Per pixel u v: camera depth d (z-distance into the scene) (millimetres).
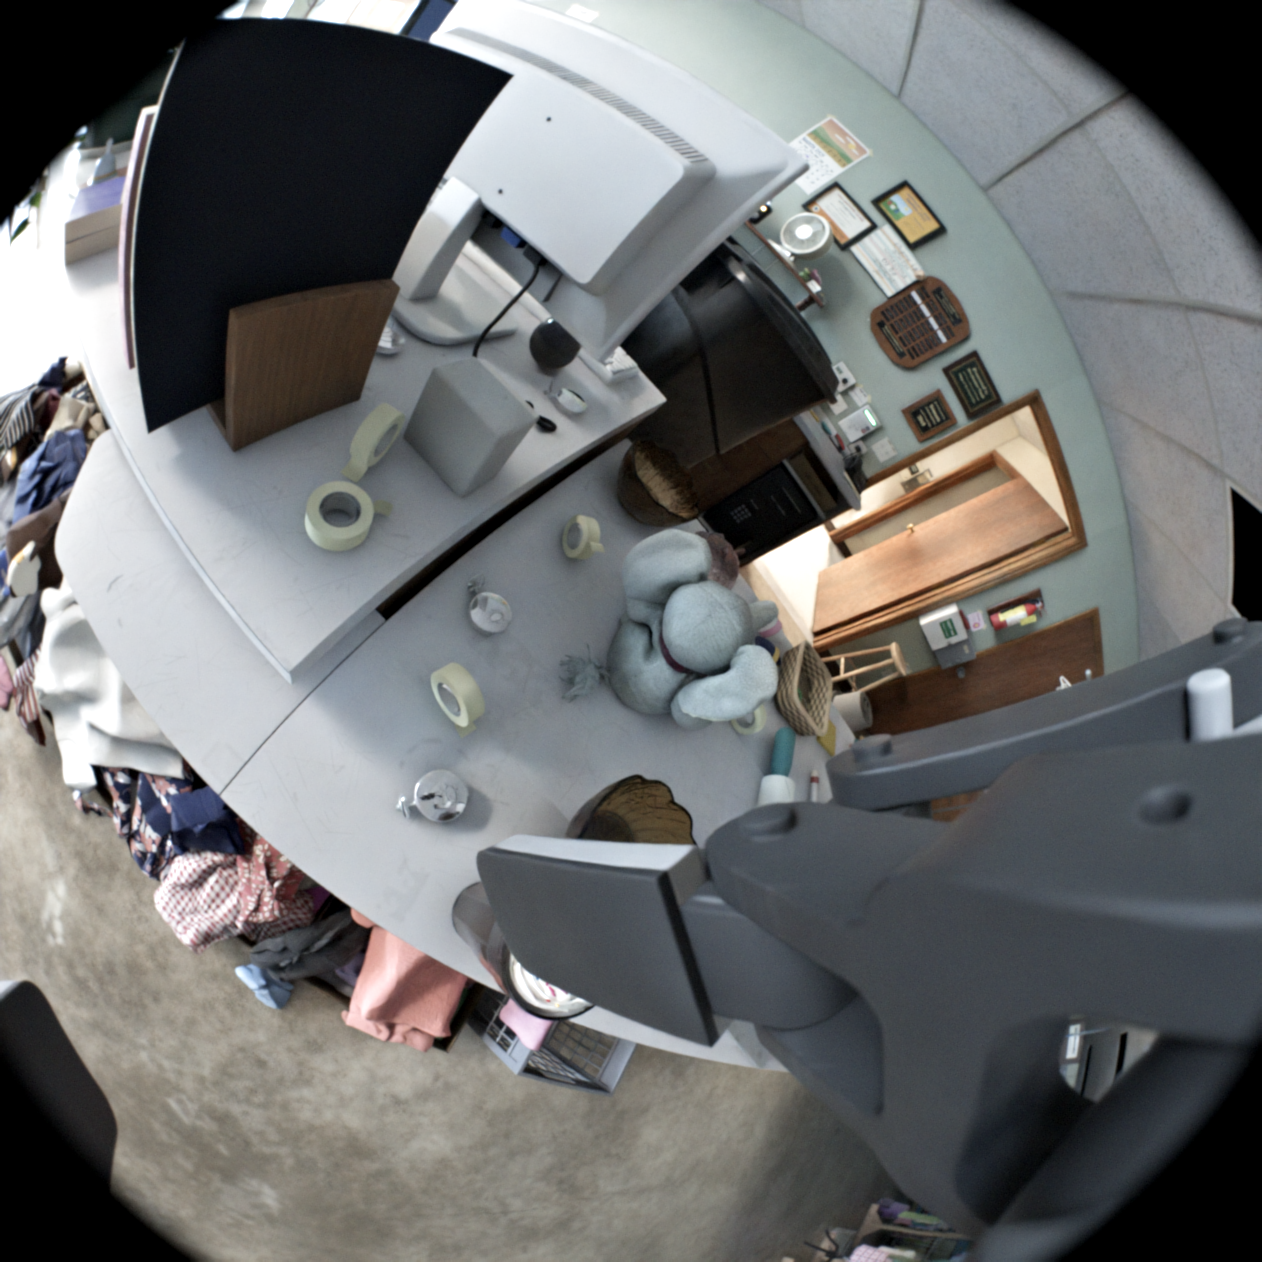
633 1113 1001
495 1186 606
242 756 244
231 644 259
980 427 1585
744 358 977
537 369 517
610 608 558
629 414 628
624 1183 812
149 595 213
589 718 480
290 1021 588
